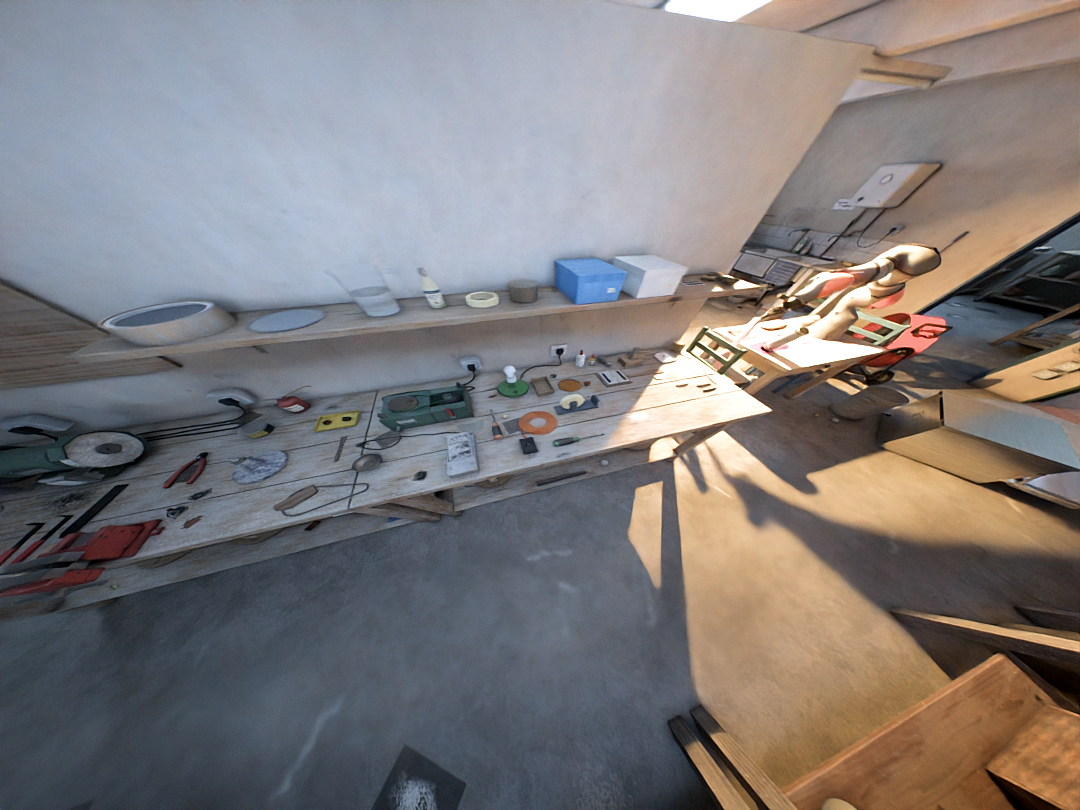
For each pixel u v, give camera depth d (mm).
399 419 871
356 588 1198
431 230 649
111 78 377
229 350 789
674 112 571
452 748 864
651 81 520
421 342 954
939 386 2412
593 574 1247
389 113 470
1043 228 1941
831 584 1222
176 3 344
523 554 1311
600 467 1532
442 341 976
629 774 828
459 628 1094
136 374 780
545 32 437
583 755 855
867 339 2358
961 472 1647
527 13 417
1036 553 1330
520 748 865
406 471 805
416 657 1027
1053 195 1876
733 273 3844
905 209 2491
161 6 343
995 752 715
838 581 1232
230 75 398
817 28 1448
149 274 582
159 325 529
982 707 776
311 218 570
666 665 1015
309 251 622
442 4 392
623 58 484
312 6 369
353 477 788
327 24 383
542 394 1086
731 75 542
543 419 983
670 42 482
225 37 372
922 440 1666
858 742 734
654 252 873
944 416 1602
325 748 862
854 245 2874
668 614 1134
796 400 2245
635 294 787
